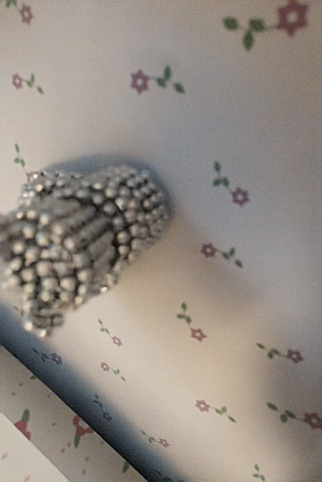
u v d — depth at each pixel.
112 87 0.146
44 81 0.159
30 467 0.186
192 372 0.191
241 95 0.127
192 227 0.156
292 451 0.182
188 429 0.210
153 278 0.174
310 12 0.107
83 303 0.115
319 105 0.117
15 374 0.221
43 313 0.109
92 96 0.152
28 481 0.184
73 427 0.219
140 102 0.144
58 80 0.156
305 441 0.175
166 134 0.145
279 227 0.139
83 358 0.232
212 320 0.169
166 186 0.154
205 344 0.179
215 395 0.191
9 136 0.185
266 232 0.142
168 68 0.134
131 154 0.155
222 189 0.143
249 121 0.129
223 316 0.165
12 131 0.182
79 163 0.170
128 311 0.192
